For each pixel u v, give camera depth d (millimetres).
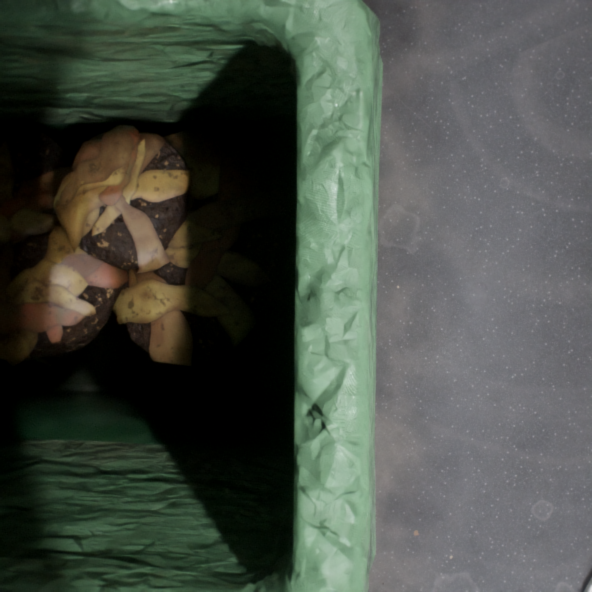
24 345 602
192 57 463
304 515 356
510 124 827
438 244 841
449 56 825
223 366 858
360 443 355
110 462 620
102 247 597
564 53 817
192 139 626
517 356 844
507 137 828
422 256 842
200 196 617
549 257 835
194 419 762
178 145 624
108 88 539
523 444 851
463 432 854
